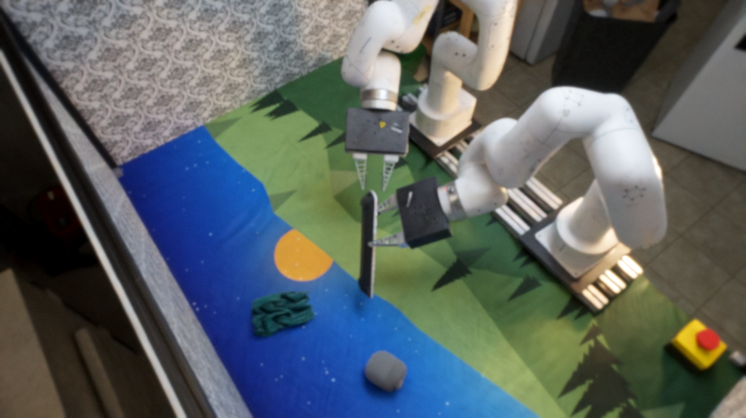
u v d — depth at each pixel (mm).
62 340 964
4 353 835
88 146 1050
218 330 1033
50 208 1841
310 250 1139
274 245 1146
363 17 902
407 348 1013
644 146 687
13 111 1654
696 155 2244
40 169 1867
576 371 989
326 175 1259
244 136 1332
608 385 974
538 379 980
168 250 1138
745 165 2134
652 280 1901
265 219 1185
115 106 1150
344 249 1140
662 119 2196
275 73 1391
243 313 1054
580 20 2086
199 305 1064
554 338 1026
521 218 1189
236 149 1307
